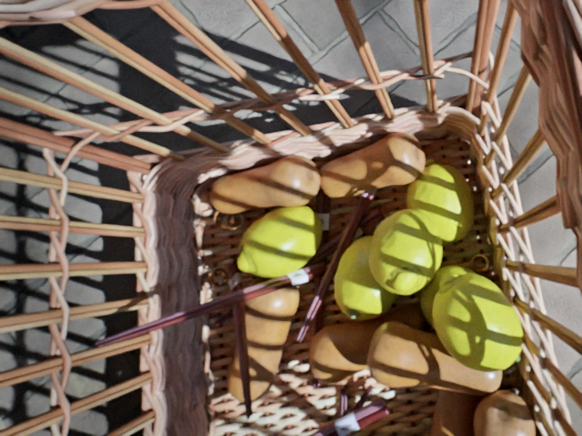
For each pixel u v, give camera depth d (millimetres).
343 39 648
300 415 538
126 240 594
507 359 422
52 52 654
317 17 656
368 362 459
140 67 321
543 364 363
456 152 600
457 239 533
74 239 596
